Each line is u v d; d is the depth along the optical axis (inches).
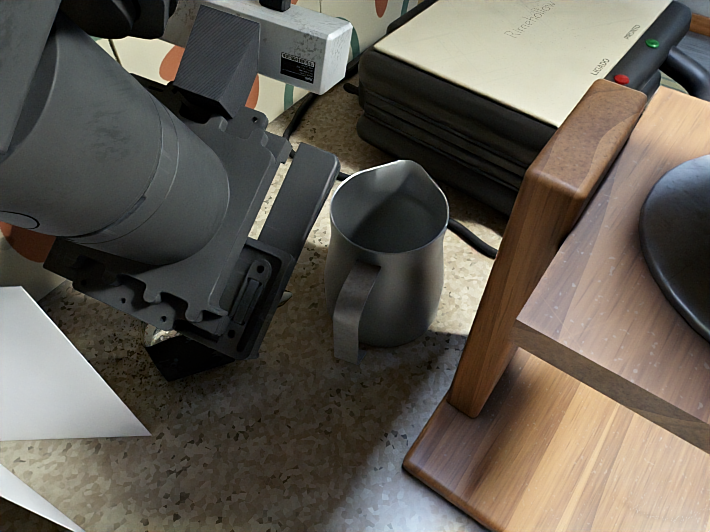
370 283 10.73
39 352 8.81
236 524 10.95
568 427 11.63
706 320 5.73
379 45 15.19
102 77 5.18
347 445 11.96
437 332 13.76
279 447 11.93
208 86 8.35
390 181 12.73
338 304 10.53
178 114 8.82
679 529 10.38
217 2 8.43
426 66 14.54
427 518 11.03
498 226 16.02
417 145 16.31
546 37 15.48
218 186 8.06
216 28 8.44
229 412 12.43
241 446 11.94
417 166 12.37
